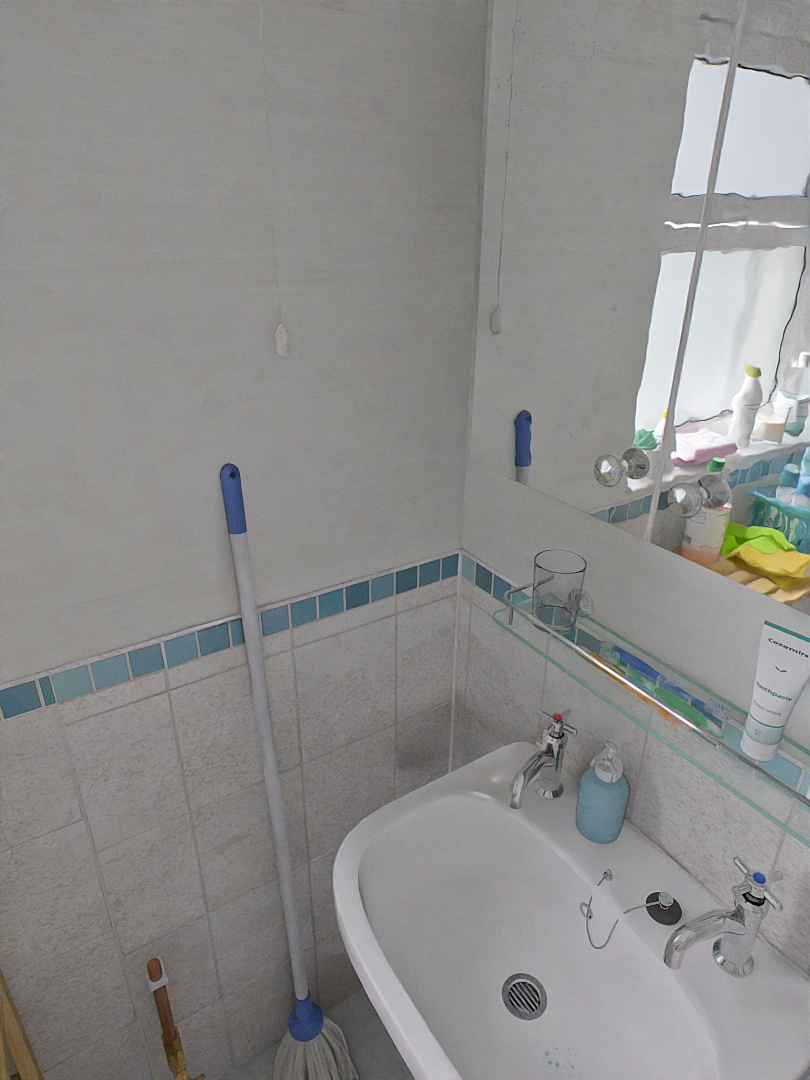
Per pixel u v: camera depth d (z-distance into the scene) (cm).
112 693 97.6
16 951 104.8
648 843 100.2
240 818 120.1
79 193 74.3
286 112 82.7
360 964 84.7
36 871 101.5
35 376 78.4
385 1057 148.4
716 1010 79.2
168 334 84.6
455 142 96.2
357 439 105.4
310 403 98.7
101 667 95.3
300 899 137.1
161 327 83.9
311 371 97.0
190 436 90.9
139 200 77.6
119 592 93.4
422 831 107.6
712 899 92.1
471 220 102.2
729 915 79.3
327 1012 156.6
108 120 73.3
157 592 96.5
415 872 107.8
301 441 100.2
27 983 108.1
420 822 107.0
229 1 75.4
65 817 100.9
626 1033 89.1
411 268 99.6
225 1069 144.0
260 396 94.2
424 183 95.9
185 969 126.4
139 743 103.1
